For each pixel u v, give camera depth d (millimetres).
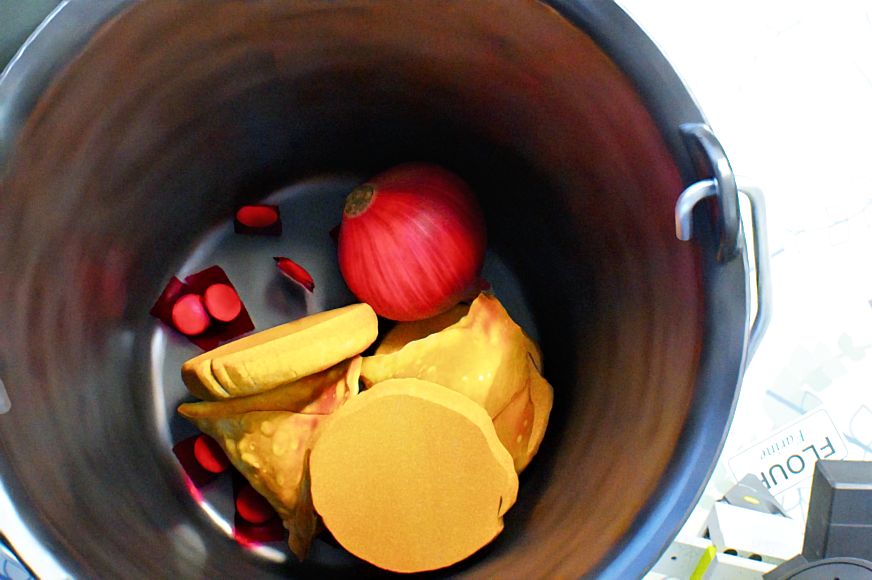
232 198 1058
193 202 1027
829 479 867
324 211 1068
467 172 1031
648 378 876
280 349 954
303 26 918
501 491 946
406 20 910
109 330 986
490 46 904
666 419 827
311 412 992
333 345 966
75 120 864
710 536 944
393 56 945
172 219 1020
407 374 982
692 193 801
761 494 991
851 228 1082
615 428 905
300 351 956
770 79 1102
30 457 816
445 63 937
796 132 1095
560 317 1031
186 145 973
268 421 989
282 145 1030
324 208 1068
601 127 884
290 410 992
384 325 1053
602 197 920
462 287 1005
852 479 867
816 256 1078
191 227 1047
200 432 1035
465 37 907
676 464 791
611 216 918
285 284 1057
